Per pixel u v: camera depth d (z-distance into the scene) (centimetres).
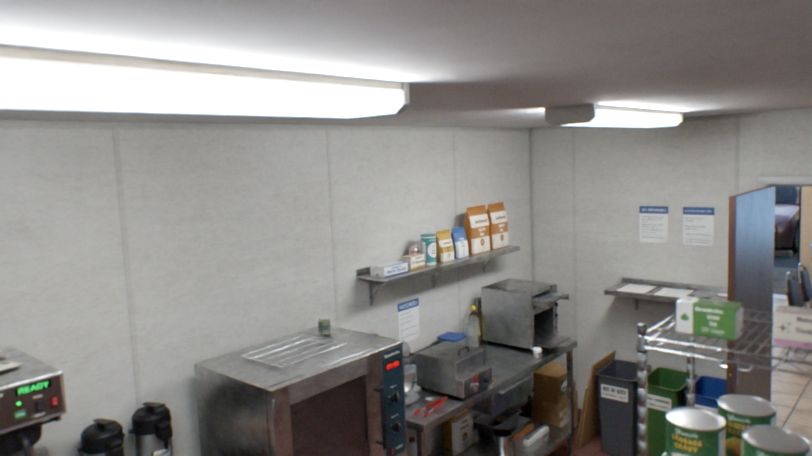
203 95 124.0
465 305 472.2
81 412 263.7
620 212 489.5
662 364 480.6
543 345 439.9
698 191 450.2
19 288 244.3
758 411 179.9
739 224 350.2
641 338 168.7
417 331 429.9
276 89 136.3
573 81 184.5
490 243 467.3
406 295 420.0
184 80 120.0
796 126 406.7
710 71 173.5
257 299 328.9
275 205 335.4
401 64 136.5
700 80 196.7
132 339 278.8
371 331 395.5
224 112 146.2
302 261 351.0
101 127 265.2
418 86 181.1
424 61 133.5
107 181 268.1
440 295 448.3
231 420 271.6
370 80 158.8
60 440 257.8
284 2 79.2
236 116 268.8
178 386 296.7
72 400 260.8
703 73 177.7
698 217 451.9
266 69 134.7
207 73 124.1
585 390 474.6
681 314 170.4
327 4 81.1
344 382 281.0
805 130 403.7
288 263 343.5
